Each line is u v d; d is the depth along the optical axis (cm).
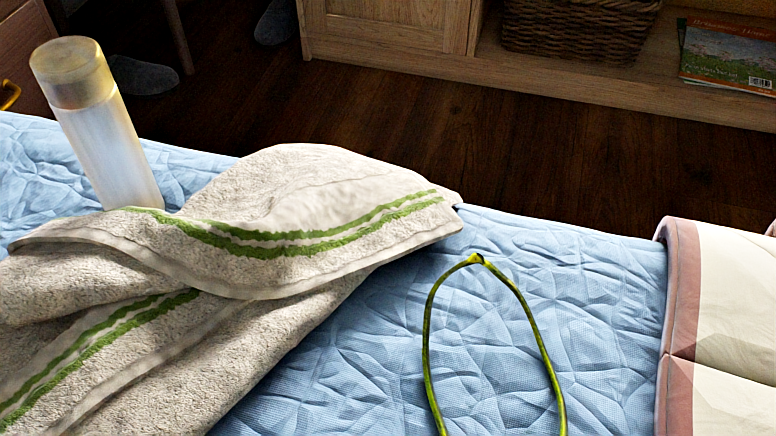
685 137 140.1
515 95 150.5
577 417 33.6
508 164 134.7
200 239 36.5
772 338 34.6
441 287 39.5
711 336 34.7
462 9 137.7
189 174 46.4
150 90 148.8
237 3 179.6
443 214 42.0
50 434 31.6
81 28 171.5
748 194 128.3
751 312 35.6
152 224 37.7
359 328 37.6
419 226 40.8
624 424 33.4
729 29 151.2
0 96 108.1
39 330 37.1
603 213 125.2
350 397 34.7
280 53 162.9
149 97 149.7
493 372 35.5
